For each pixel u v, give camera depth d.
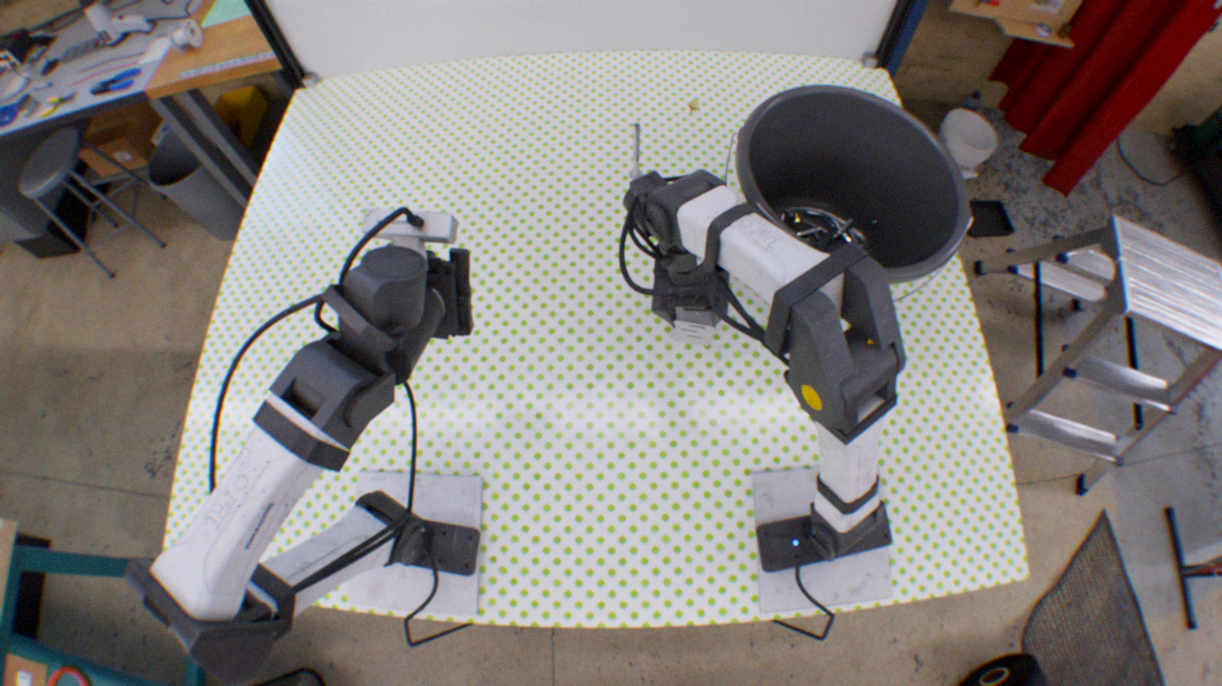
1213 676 1.172
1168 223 1.998
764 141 0.788
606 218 0.953
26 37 1.314
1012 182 2.082
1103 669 1.253
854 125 0.799
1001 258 1.712
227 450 0.787
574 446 0.789
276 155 1.058
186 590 0.312
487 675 1.378
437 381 0.834
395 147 1.045
